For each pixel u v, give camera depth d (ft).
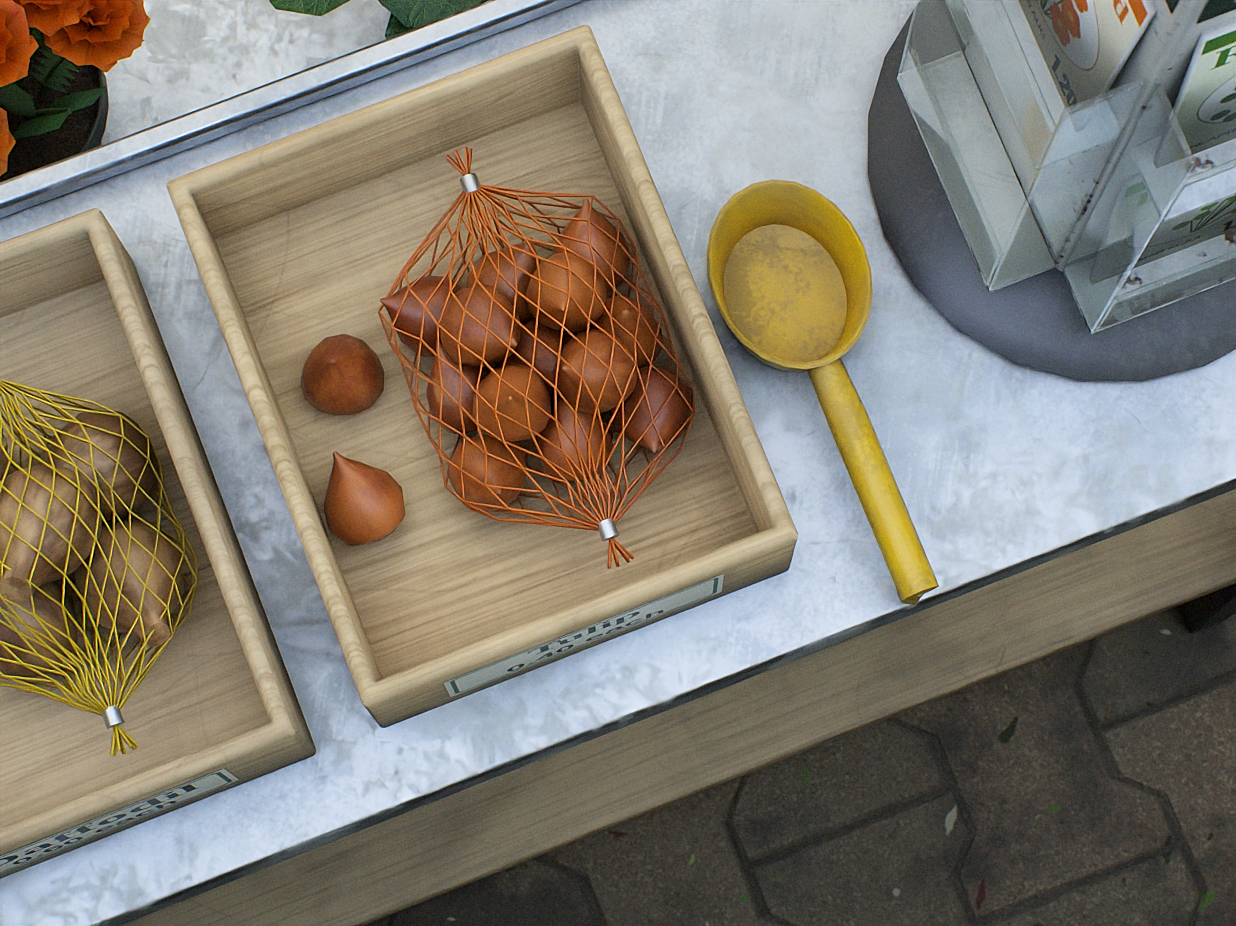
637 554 4.548
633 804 6.454
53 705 4.513
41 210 4.691
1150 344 4.590
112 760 4.496
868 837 7.434
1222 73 3.625
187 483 4.321
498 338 4.370
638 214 4.492
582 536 4.554
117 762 4.496
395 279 4.633
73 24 4.815
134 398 4.602
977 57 4.452
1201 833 7.430
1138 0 3.512
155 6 5.581
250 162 4.412
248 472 4.608
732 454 4.475
